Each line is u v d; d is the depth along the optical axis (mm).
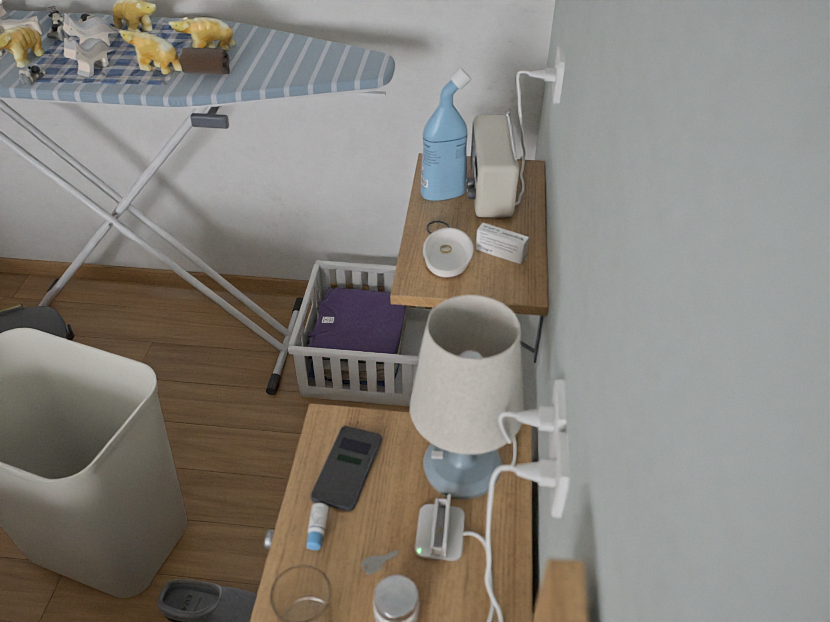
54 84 1522
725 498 362
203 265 2073
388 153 2005
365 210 2140
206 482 1879
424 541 1134
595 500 706
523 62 1794
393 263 2262
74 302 2354
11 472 1325
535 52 1775
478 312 1092
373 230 2186
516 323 1038
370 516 1174
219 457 1933
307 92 1530
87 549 1487
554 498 922
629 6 732
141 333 2256
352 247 2238
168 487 1621
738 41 396
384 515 1175
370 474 1230
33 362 1613
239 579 1695
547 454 1135
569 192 1116
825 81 289
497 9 1717
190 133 2031
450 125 1403
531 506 1188
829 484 261
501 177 1389
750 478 333
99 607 1648
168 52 1524
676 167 504
